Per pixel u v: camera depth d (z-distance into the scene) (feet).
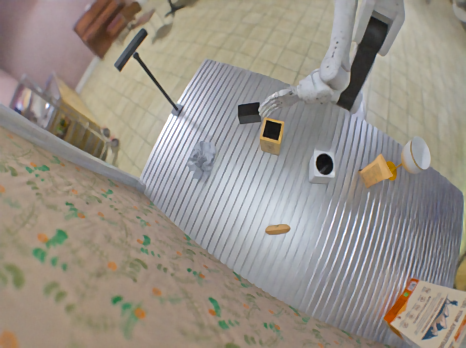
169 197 2.247
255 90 2.522
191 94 2.705
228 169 2.216
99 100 7.895
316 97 1.721
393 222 1.652
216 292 1.204
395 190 1.745
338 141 2.112
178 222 2.125
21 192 0.383
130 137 6.268
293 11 6.886
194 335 0.658
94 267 0.569
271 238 1.894
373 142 1.978
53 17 4.815
